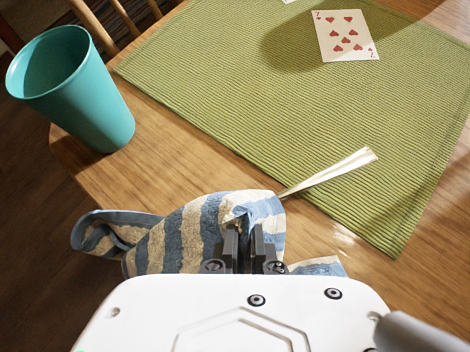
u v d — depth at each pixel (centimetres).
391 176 24.2
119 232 24.8
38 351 89.3
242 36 33.4
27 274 101.7
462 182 23.4
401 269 21.3
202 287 9.6
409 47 30.0
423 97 27.1
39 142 127.8
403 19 31.9
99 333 7.6
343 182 24.5
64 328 92.0
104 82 22.7
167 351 6.9
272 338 7.4
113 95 24.5
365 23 32.1
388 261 21.7
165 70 32.6
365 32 31.5
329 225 23.4
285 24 33.5
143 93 31.9
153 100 31.3
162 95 31.1
